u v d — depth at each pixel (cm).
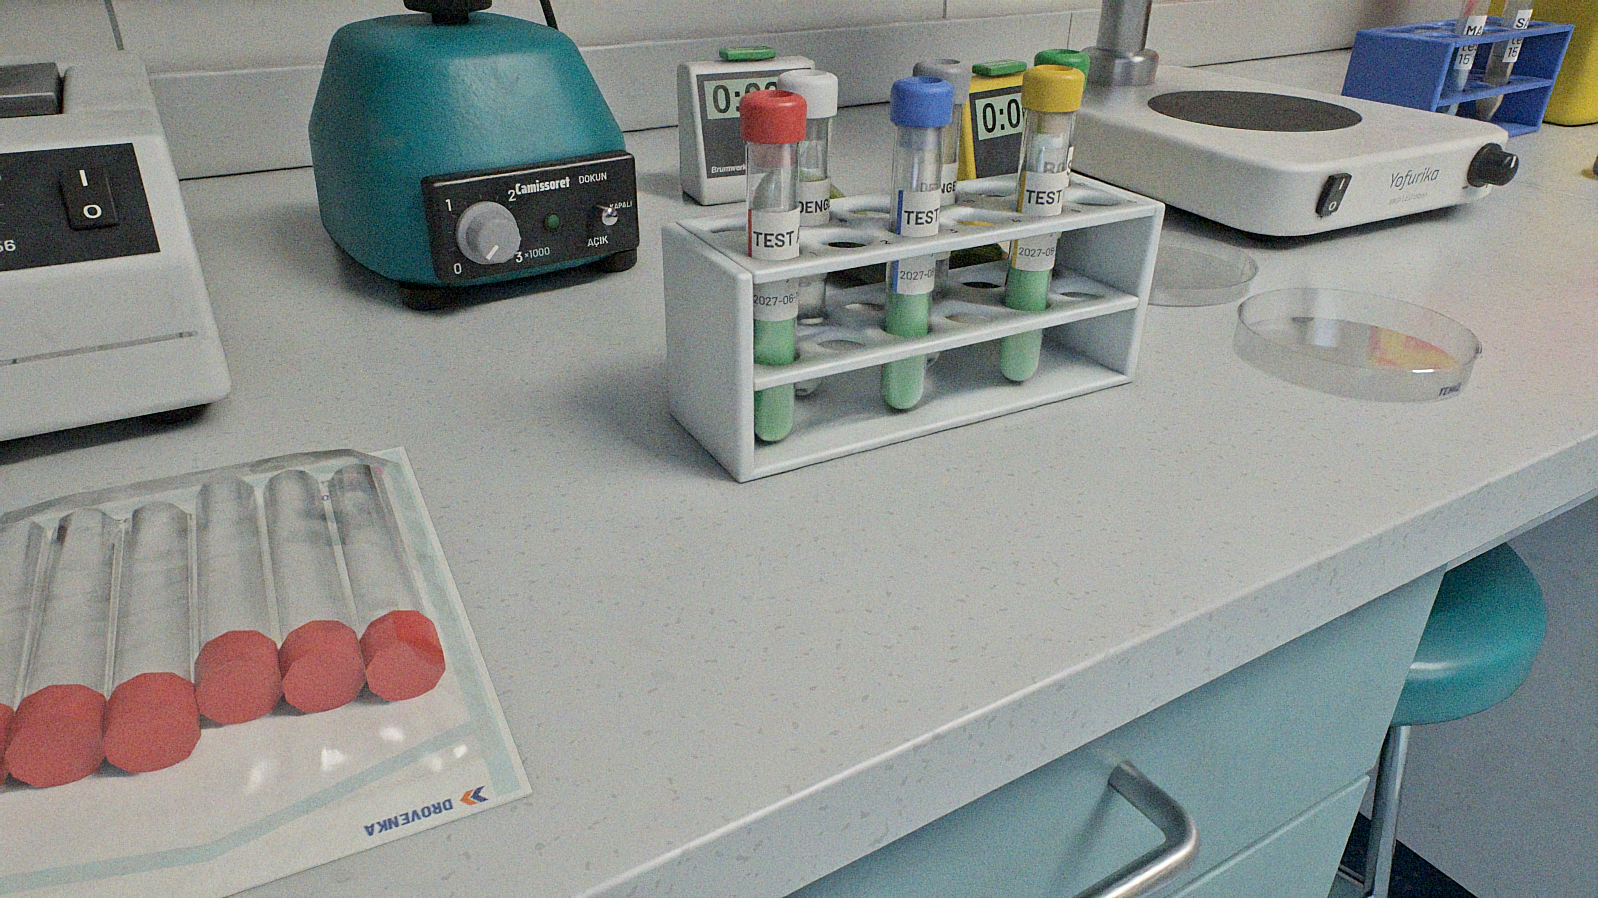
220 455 35.8
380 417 38.4
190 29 63.7
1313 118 63.0
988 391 40.0
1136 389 41.2
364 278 50.9
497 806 22.7
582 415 38.7
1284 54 113.0
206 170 65.6
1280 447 37.3
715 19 80.4
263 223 58.1
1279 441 37.6
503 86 45.7
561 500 33.6
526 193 45.8
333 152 47.5
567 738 24.5
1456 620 76.0
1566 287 51.8
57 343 33.6
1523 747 109.2
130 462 35.3
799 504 33.5
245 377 41.1
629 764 23.8
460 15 48.7
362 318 46.5
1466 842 117.1
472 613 28.5
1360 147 56.8
